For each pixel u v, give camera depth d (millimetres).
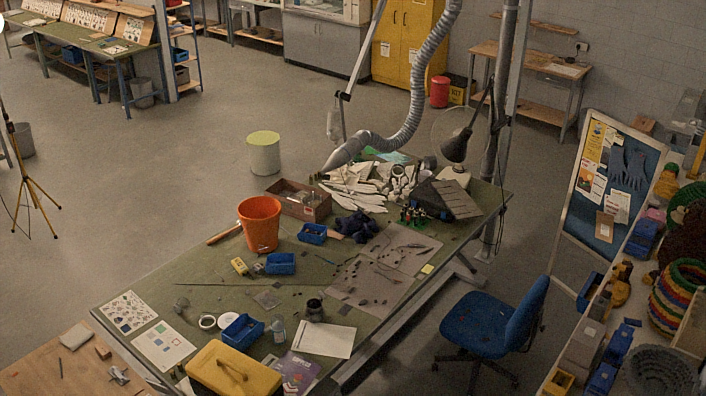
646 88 5806
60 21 7843
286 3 7846
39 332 3655
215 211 4999
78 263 4327
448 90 6915
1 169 5649
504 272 4302
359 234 3298
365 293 2954
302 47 8029
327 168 3139
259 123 6594
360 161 4152
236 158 5852
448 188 3640
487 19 6722
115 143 6158
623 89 5989
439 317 3886
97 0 7017
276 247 3288
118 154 5930
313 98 7254
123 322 2729
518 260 4429
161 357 2543
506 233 4744
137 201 5128
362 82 7712
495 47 6550
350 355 2612
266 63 8453
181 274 3064
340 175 3928
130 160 5812
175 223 4832
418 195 3588
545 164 5798
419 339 3708
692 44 5266
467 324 3212
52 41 8979
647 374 1336
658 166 2910
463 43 7099
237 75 8006
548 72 5906
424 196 3578
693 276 1716
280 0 7849
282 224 3489
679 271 1729
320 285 3007
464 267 4288
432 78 6912
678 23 5270
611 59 5931
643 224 2117
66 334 2624
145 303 2856
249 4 8440
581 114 6155
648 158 2966
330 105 7059
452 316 3271
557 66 6020
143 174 5559
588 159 3361
